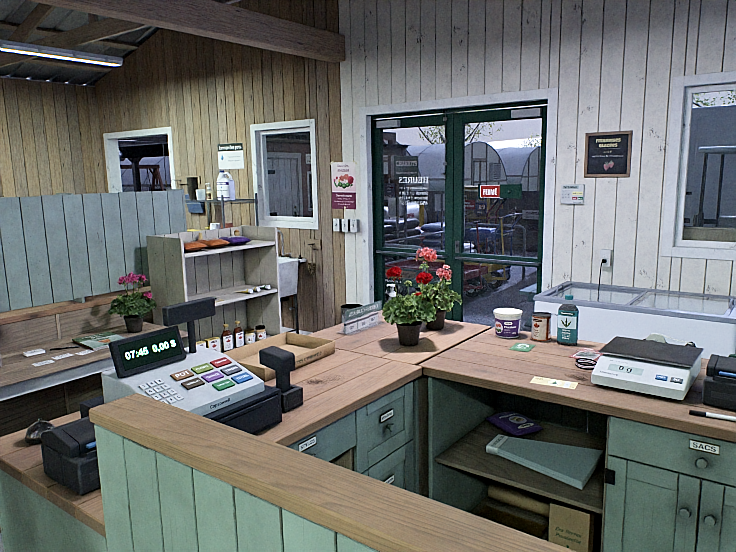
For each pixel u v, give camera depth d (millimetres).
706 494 1794
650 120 3797
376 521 808
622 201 3973
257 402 1736
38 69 6937
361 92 5111
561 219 4238
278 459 989
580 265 4206
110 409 1216
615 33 3843
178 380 1685
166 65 6645
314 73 5390
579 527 2259
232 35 4171
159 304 3793
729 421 1759
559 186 4211
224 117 6201
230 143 6202
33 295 3372
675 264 3837
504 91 4347
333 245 5566
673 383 1922
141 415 1183
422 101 4758
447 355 2441
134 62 6993
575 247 4208
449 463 2397
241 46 5894
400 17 4771
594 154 4032
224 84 6130
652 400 1928
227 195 5819
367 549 805
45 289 3422
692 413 1807
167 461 1076
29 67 6810
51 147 7210
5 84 6747
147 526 1156
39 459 1609
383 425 2195
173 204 4049
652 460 1875
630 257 3996
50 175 7239
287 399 1894
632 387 1980
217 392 1680
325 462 975
